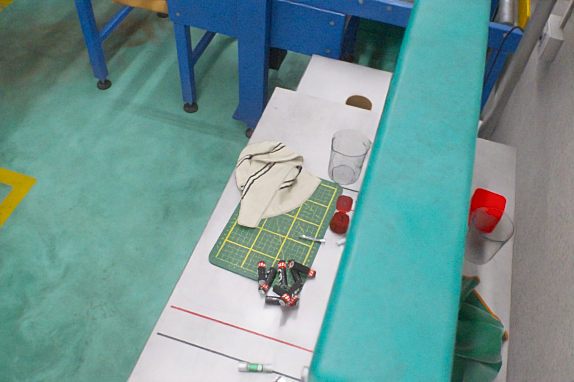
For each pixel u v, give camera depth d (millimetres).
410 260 300
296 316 886
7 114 2170
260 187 1023
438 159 351
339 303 280
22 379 1507
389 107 382
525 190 1305
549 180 1150
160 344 840
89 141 2105
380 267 295
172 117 2222
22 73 2335
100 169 2019
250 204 1009
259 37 1783
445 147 359
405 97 389
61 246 1796
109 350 1582
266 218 1004
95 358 1564
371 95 1593
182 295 896
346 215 996
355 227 313
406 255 302
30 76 2325
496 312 916
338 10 1693
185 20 1899
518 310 1116
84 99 2255
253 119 2087
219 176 2037
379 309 279
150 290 1715
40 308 1650
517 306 1130
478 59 424
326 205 1034
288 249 964
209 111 2261
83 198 1928
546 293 990
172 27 2619
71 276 1728
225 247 957
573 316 848
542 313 982
